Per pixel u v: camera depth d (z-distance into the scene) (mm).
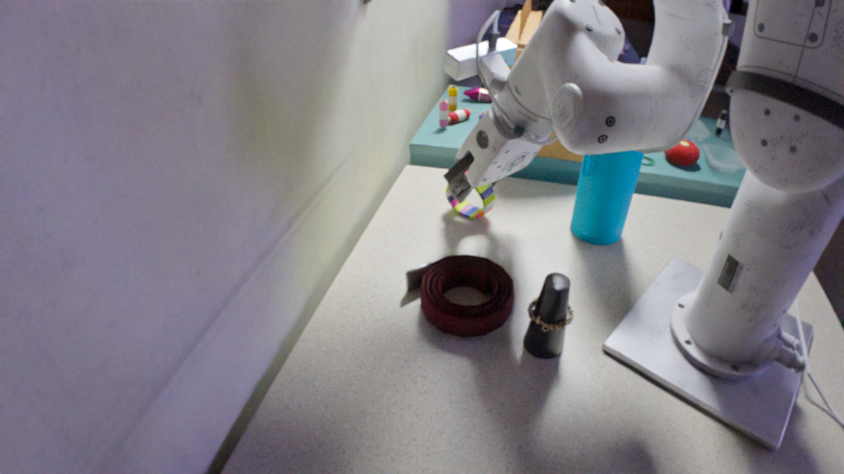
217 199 337
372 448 374
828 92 209
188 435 328
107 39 211
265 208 407
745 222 353
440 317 468
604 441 374
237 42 325
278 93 396
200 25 282
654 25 5845
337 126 529
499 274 514
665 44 369
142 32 235
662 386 417
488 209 622
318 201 512
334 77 499
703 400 391
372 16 573
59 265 206
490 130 478
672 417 389
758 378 405
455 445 377
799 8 205
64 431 211
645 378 426
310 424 392
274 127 400
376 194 702
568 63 349
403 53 722
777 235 327
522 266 566
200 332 336
